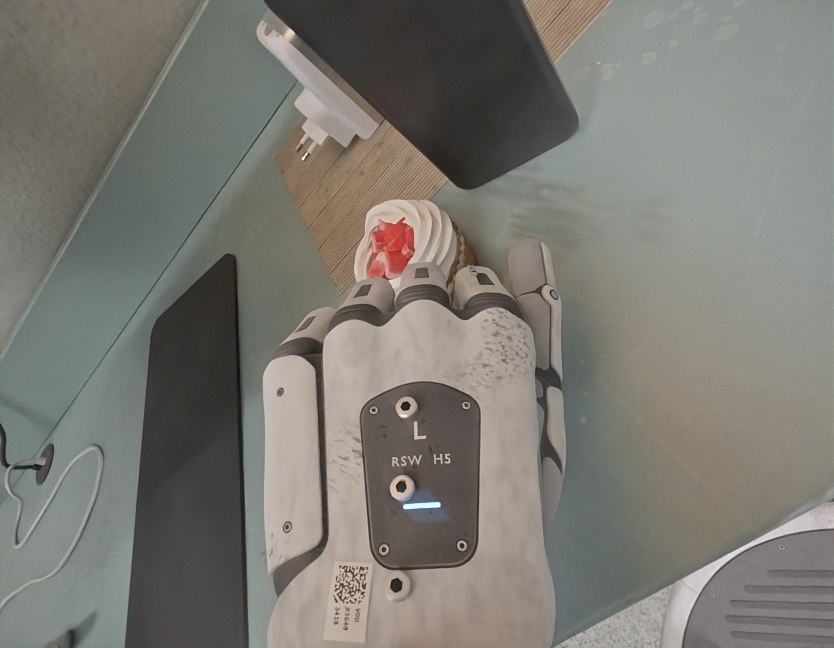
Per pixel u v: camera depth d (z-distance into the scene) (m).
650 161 0.194
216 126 0.441
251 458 0.321
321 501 0.096
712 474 0.151
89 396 0.585
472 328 0.116
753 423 0.148
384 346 0.114
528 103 0.197
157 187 0.459
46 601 0.488
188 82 0.403
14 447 0.635
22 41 0.351
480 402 0.104
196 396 0.391
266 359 0.343
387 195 0.302
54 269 0.474
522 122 0.207
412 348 0.112
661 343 0.172
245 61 0.411
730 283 0.163
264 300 0.369
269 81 0.432
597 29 0.231
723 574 0.588
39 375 0.564
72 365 0.575
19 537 0.609
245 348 0.368
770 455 0.143
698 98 0.189
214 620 0.292
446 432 0.100
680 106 0.193
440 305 0.118
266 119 0.456
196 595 0.312
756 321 0.155
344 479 0.096
